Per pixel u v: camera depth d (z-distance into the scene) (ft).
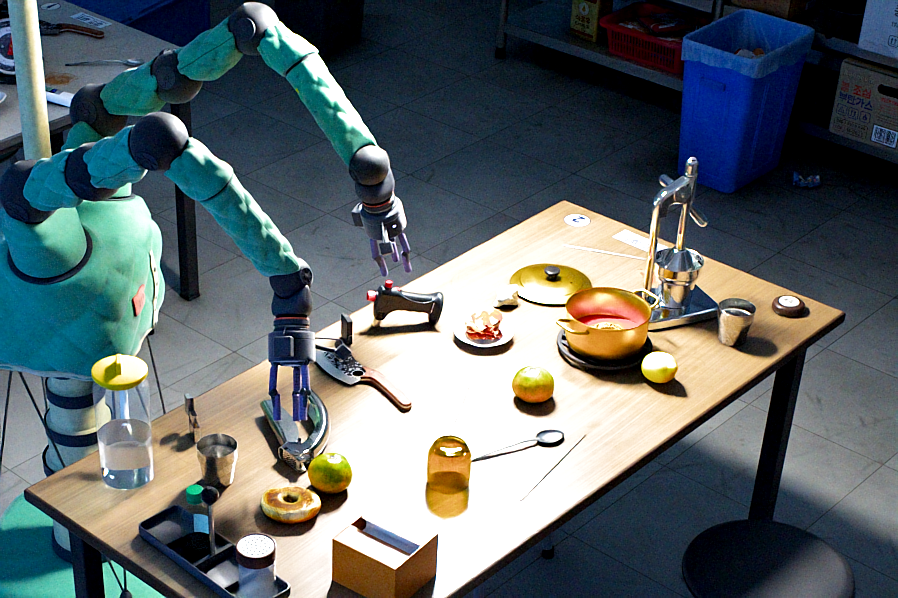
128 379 9.328
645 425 10.259
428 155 19.070
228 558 9.191
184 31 20.829
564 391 10.575
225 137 19.498
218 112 20.080
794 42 17.602
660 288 11.223
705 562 10.624
